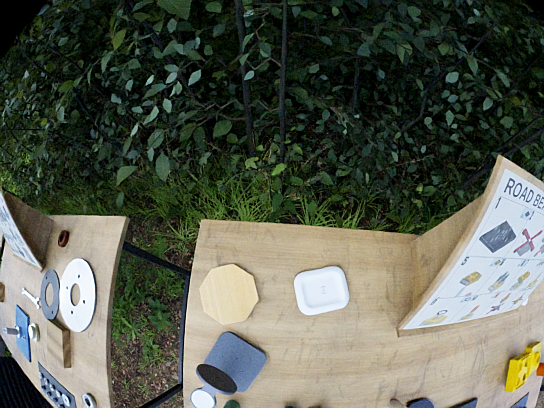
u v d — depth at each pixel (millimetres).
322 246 381
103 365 288
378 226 1110
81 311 316
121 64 499
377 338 328
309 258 374
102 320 322
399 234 390
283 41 372
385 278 363
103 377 278
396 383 298
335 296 343
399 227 1145
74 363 275
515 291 253
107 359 298
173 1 130
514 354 282
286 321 340
